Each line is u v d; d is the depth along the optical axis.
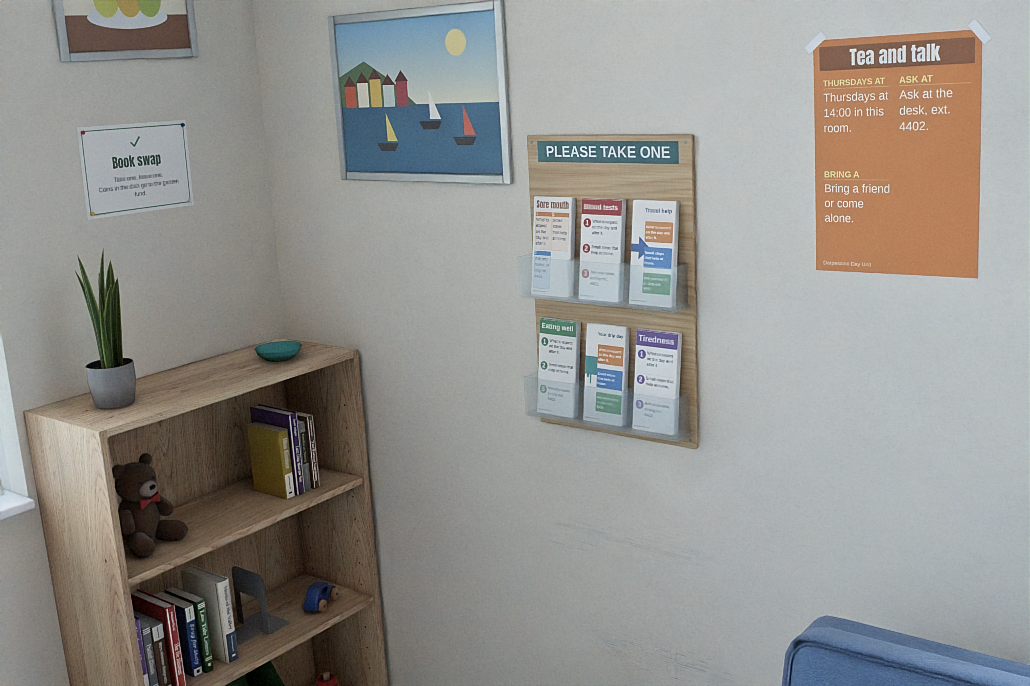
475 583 2.880
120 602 2.446
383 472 2.997
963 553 2.080
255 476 2.920
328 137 2.844
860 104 2.011
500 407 2.695
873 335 2.093
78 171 2.569
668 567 2.499
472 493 2.815
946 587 2.114
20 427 2.522
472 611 2.910
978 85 1.882
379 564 3.091
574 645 2.721
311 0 2.774
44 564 2.605
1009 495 2.004
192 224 2.834
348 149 2.801
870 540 2.189
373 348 2.915
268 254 3.040
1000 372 1.966
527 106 2.453
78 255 2.592
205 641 2.702
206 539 2.639
